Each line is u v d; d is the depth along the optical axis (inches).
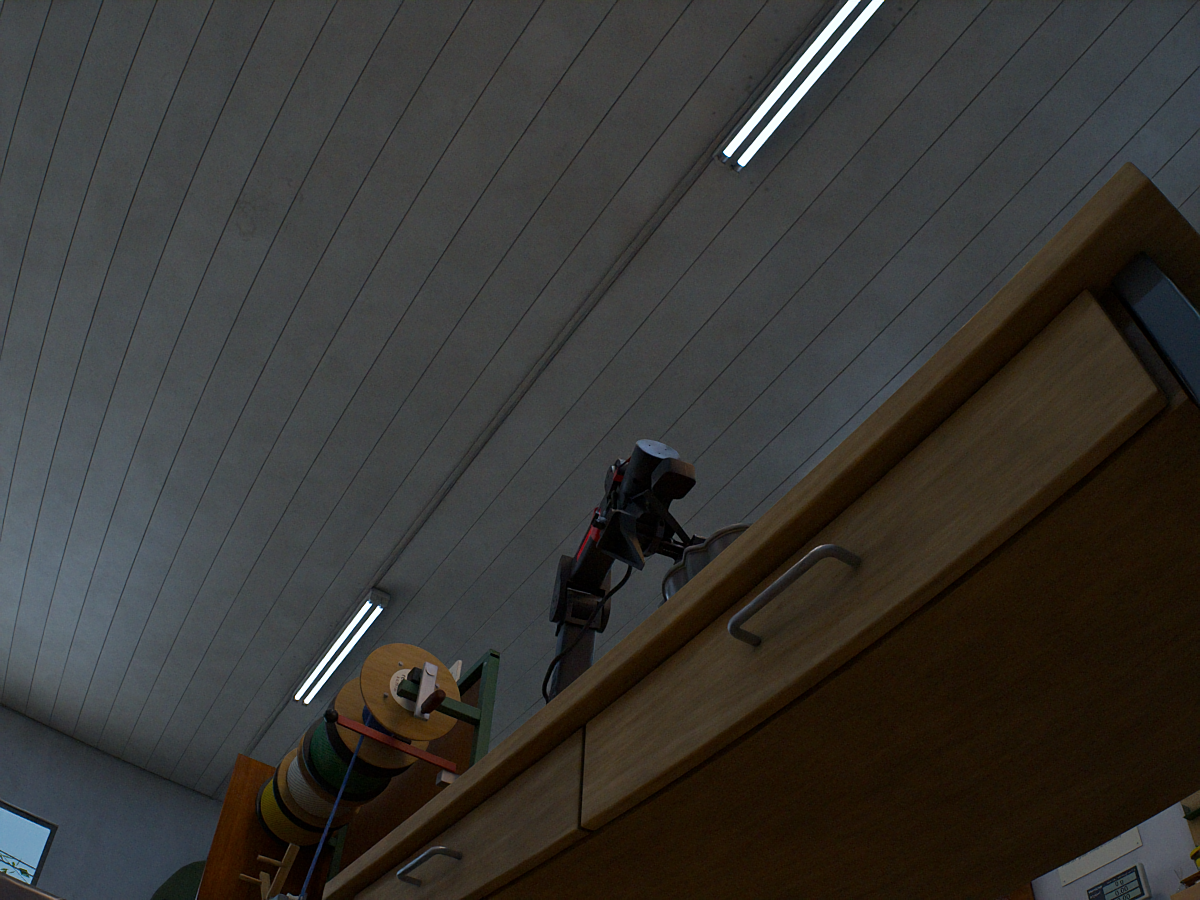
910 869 36.61
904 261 134.58
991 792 32.16
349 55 117.91
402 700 79.80
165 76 119.47
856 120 120.81
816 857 35.67
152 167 128.94
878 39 112.97
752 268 137.12
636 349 147.60
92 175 129.78
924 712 28.58
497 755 42.04
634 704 35.64
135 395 157.82
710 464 162.28
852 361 146.98
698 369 149.50
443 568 182.67
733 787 31.84
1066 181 123.53
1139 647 26.32
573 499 169.04
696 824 33.79
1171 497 22.14
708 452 160.55
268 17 114.18
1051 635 25.93
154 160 128.18
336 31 115.64
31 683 224.83
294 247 137.78
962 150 122.20
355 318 145.90
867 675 27.29
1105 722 29.10
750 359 147.74
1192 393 21.36
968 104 117.76
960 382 26.57
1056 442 22.62
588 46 116.43
